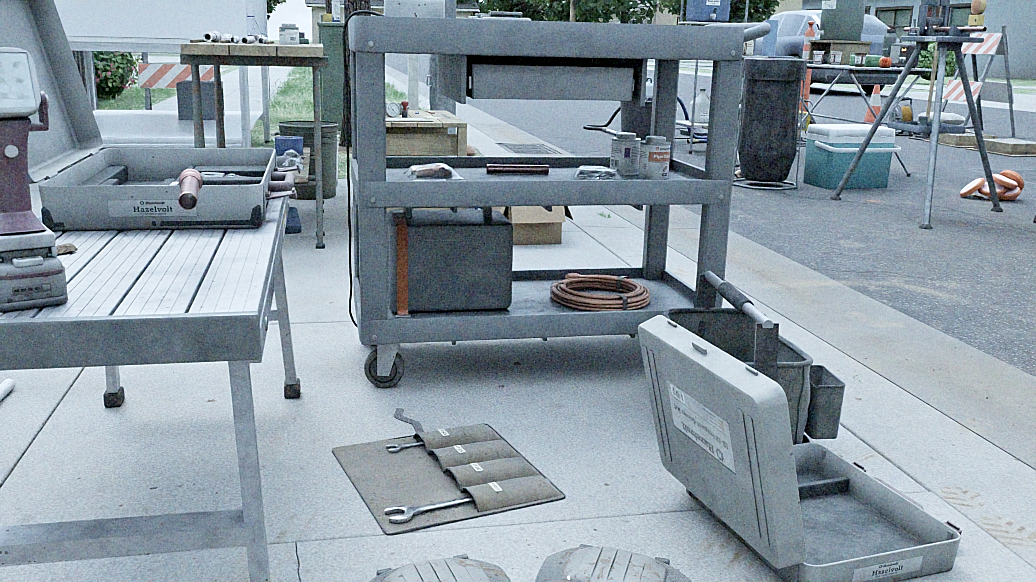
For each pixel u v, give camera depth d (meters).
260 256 1.318
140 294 1.114
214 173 1.825
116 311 1.042
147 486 1.695
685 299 2.444
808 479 1.773
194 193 1.149
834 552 1.519
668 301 2.421
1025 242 4.146
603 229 4.128
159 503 1.636
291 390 2.112
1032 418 2.166
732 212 4.696
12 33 1.662
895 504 1.615
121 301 1.097
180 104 6.215
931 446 1.966
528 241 3.762
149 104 7.837
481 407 2.098
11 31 1.659
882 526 1.606
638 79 2.124
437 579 1.339
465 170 2.431
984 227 4.473
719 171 2.177
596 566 1.382
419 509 1.614
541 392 2.196
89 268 1.224
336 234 3.866
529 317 2.171
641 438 1.956
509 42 2.003
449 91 2.209
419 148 3.914
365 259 2.062
